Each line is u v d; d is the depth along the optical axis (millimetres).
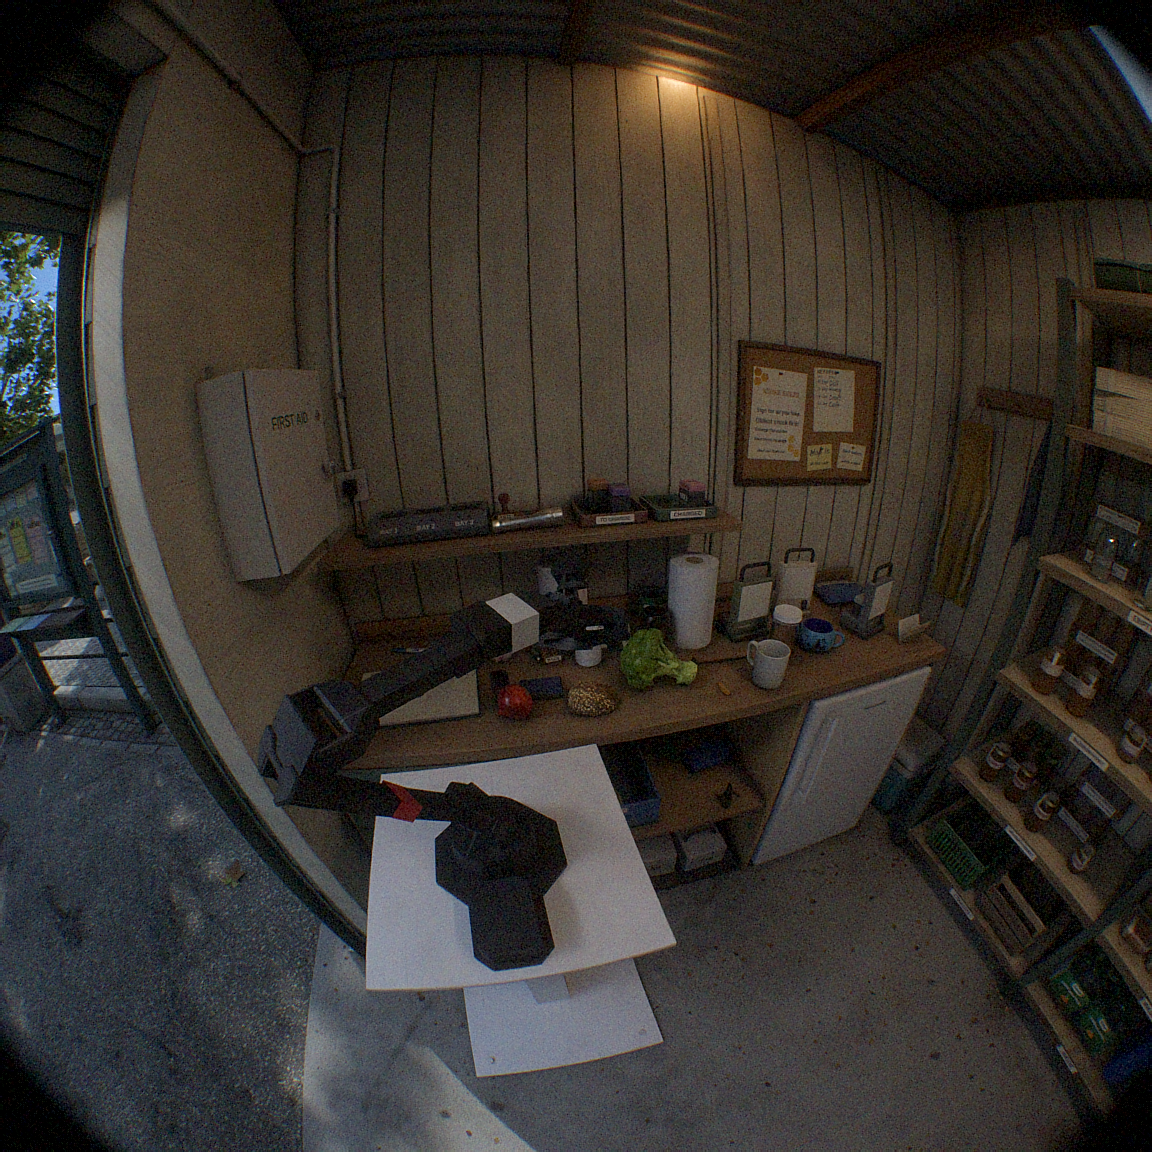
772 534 1356
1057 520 943
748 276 1012
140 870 1006
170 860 1119
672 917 1209
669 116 773
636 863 596
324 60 493
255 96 346
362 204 759
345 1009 813
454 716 923
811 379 1152
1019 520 1073
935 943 882
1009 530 1156
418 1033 793
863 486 1350
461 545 943
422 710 929
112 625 2751
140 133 169
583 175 833
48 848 806
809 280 1035
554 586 1099
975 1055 437
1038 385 909
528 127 746
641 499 1149
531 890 547
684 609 1114
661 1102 618
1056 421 668
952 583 1411
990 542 1251
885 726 1127
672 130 795
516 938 440
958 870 1016
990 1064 375
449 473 1098
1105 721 636
